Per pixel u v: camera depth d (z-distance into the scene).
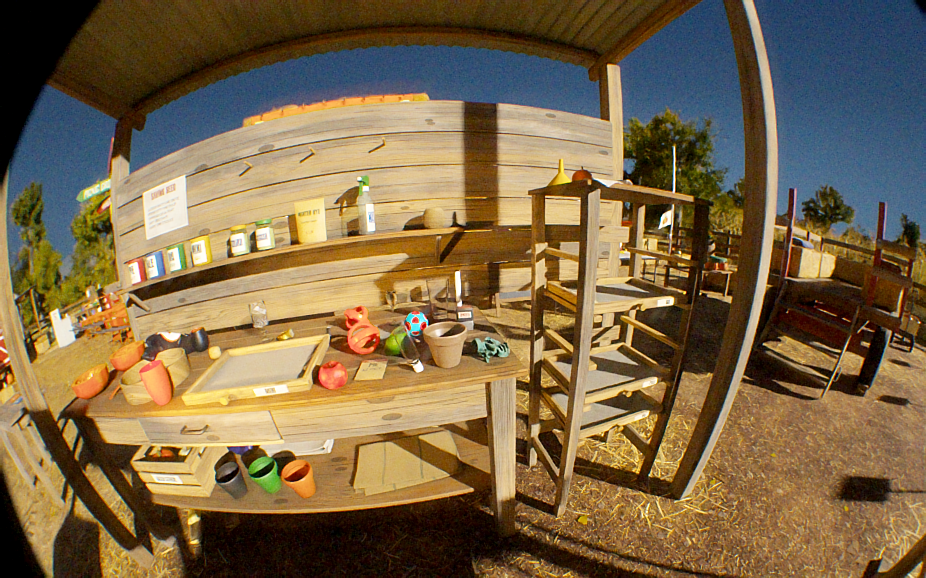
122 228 0.613
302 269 1.084
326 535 0.978
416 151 1.071
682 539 0.951
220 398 0.545
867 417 1.264
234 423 0.584
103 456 0.382
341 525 1.044
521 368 0.762
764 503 0.995
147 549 0.474
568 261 1.463
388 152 1.037
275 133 0.837
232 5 0.362
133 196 0.598
